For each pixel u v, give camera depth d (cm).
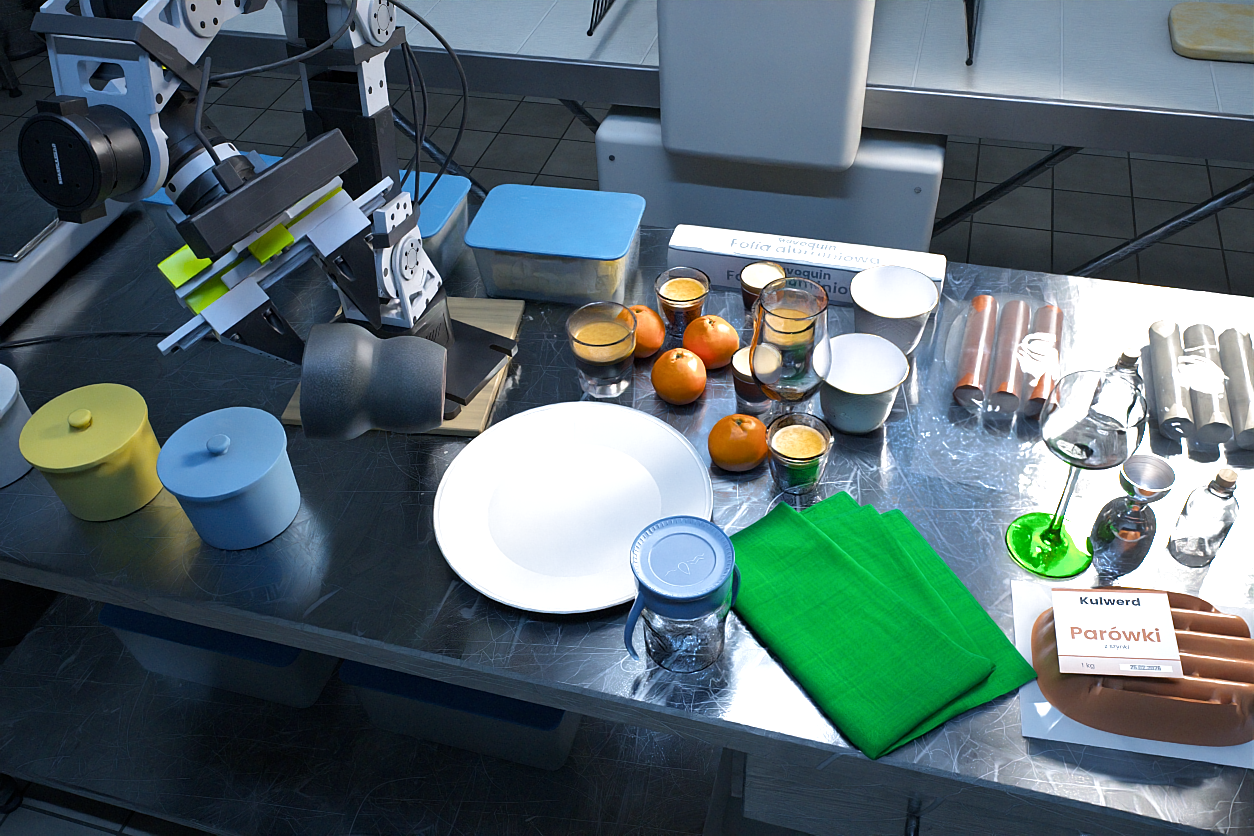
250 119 338.1
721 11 137.0
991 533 96.3
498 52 165.1
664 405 110.6
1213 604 89.5
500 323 119.9
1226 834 75.8
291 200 70.2
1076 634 83.3
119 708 162.9
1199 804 77.5
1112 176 289.4
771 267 117.2
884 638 87.9
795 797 93.5
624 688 86.8
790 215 162.1
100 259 135.2
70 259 133.0
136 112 68.7
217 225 67.1
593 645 89.9
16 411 105.5
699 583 79.9
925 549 95.1
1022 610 90.1
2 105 354.1
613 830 145.1
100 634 173.0
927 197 153.6
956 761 80.8
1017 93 147.5
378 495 103.6
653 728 87.7
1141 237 158.9
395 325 108.4
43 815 172.3
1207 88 145.8
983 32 161.4
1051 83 149.0
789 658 86.5
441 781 151.5
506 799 149.1
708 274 122.9
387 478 105.1
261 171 71.6
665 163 162.0
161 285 130.5
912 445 104.7
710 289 124.3
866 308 115.2
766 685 86.3
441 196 126.3
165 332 123.1
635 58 161.2
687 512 97.7
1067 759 80.5
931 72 153.2
